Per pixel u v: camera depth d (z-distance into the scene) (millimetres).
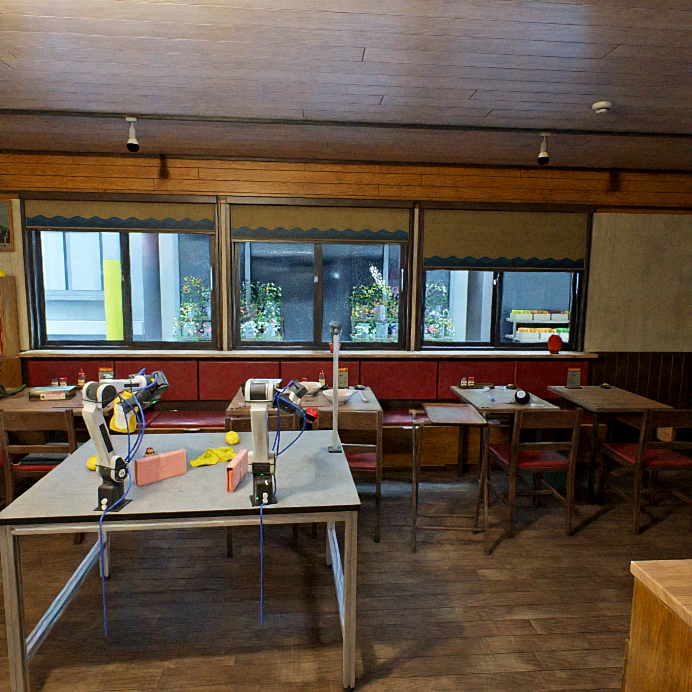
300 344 4333
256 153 3910
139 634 2157
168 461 1962
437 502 3477
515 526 3151
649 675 1167
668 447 3011
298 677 1936
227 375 4193
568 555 2824
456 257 4245
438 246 4222
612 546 2927
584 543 2957
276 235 4113
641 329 4472
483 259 4264
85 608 2321
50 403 3273
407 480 3854
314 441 2441
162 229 4042
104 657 2024
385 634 2176
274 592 2457
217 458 2156
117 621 2236
